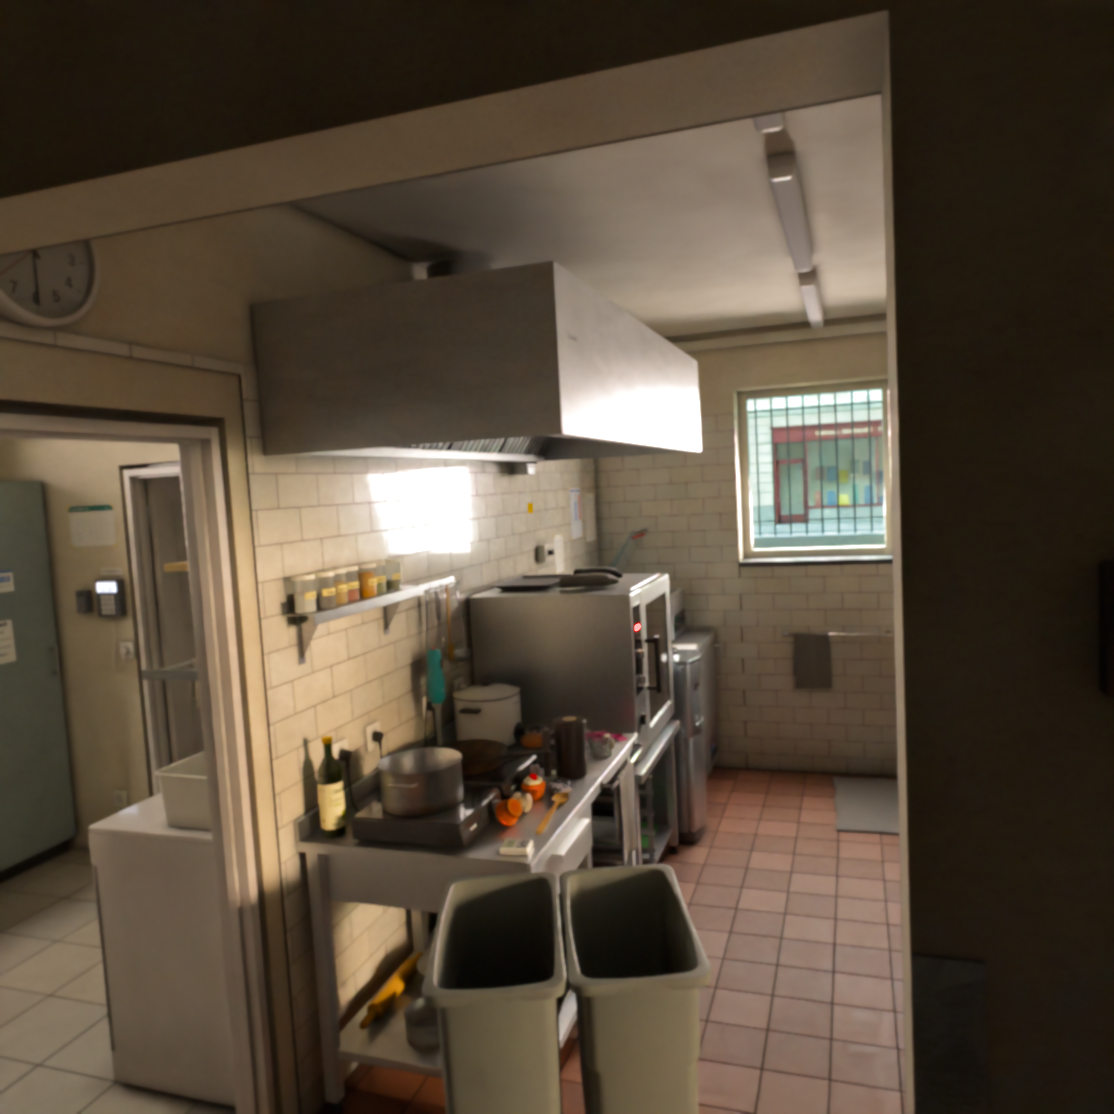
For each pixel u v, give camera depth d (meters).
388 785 2.435
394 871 2.487
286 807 2.498
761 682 5.384
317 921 2.536
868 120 2.208
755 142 2.313
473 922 2.139
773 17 0.554
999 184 0.523
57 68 0.736
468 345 2.216
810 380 5.137
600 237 3.125
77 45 0.727
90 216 0.826
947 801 0.564
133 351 2.006
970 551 0.546
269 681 2.440
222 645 2.304
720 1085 2.630
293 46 0.664
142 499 4.506
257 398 2.423
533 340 2.159
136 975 2.706
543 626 3.585
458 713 3.324
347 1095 2.679
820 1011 2.964
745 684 5.416
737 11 0.561
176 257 2.155
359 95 0.650
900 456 0.554
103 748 4.643
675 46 0.575
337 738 2.751
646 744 3.347
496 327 2.187
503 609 3.635
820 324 4.834
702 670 4.945
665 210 2.853
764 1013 2.970
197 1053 2.656
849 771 5.265
